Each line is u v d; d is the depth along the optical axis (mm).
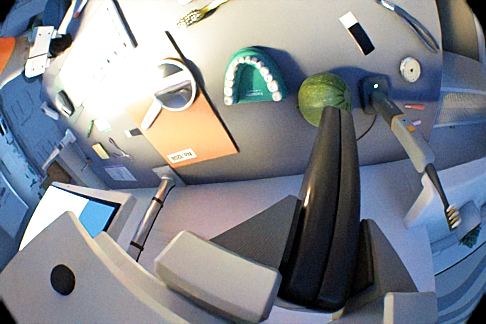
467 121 186
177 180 555
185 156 461
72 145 598
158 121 387
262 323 215
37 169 1096
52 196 246
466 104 168
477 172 82
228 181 514
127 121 413
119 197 160
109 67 283
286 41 224
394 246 211
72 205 181
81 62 265
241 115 344
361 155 346
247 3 188
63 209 183
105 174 705
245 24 215
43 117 1185
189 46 254
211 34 234
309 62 240
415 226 200
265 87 279
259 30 219
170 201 555
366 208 295
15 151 873
